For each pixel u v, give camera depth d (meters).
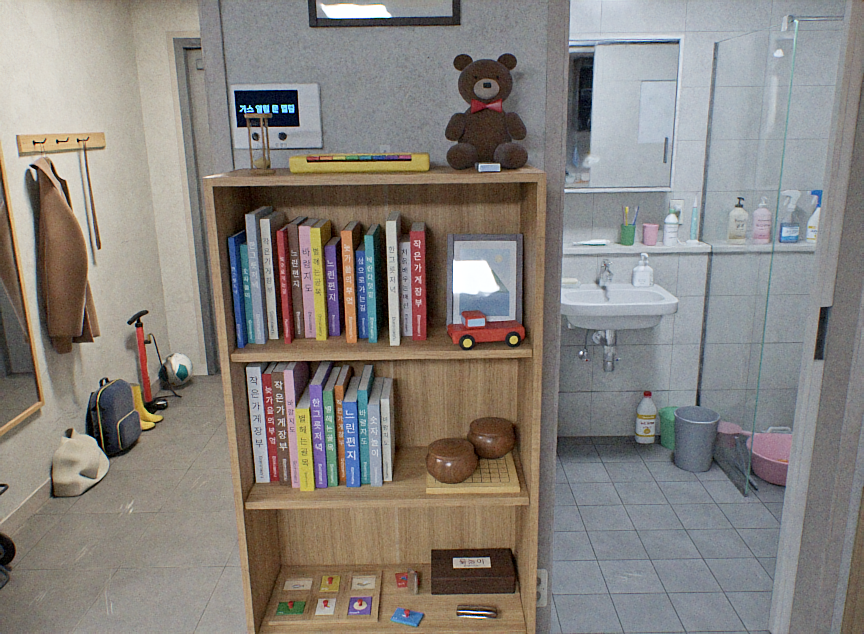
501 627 1.771
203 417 4.084
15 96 3.023
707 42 3.410
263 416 1.706
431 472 1.696
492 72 1.536
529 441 1.656
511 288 1.703
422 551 2.026
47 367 3.242
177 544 2.851
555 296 1.852
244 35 1.683
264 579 1.841
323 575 1.966
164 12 4.186
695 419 3.489
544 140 1.752
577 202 3.603
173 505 3.143
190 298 4.637
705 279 3.559
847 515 2.026
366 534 2.010
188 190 4.453
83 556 2.780
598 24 3.385
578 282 3.520
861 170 1.849
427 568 2.008
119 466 3.510
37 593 2.563
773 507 3.065
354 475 1.715
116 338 3.941
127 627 2.383
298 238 1.616
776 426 3.771
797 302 3.595
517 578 1.964
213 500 3.181
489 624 1.782
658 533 2.883
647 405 3.633
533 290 1.549
